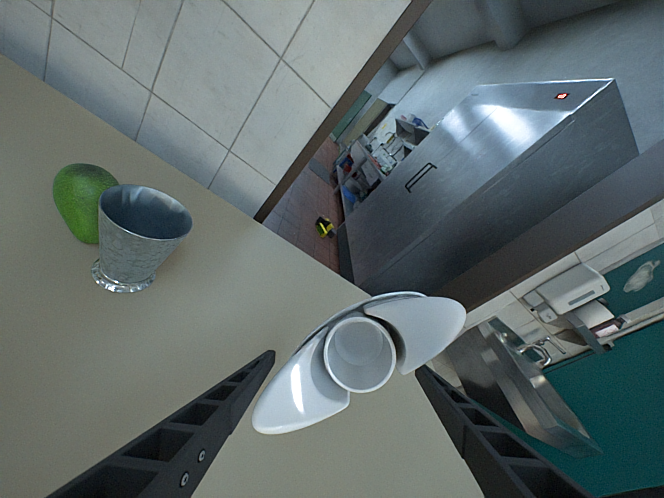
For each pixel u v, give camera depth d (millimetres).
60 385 201
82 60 502
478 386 963
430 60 5772
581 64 2023
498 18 2931
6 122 315
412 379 591
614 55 1808
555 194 1367
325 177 4410
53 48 489
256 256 493
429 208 1603
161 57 503
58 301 235
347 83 538
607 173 1297
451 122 2010
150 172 442
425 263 1657
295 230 2223
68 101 417
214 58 507
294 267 561
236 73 523
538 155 1235
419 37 5479
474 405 96
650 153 771
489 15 2968
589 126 1155
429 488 401
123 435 207
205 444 72
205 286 364
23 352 198
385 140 5260
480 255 1624
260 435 281
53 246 263
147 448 68
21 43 481
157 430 71
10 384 183
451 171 1632
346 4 461
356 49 502
